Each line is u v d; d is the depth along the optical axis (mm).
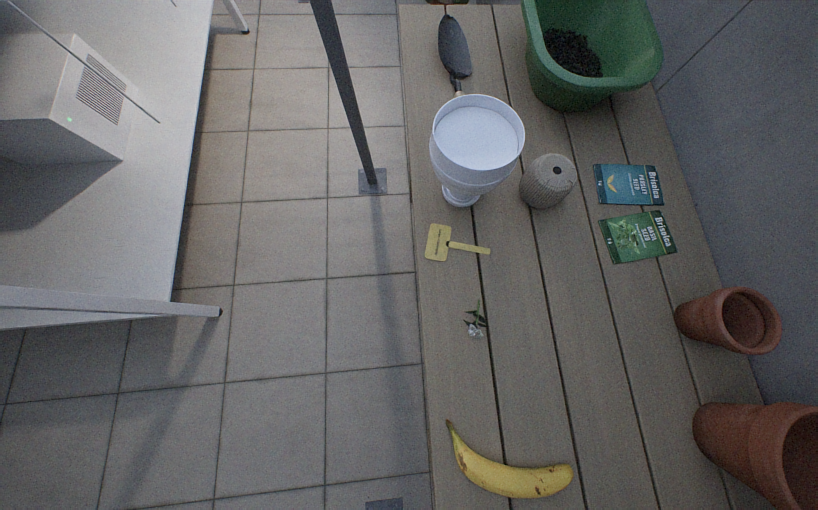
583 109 534
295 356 1175
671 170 521
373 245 1318
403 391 1164
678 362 431
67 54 949
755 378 435
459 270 449
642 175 511
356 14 1680
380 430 1123
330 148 1437
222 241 1283
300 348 1184
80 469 1036
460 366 412
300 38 1610
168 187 1091
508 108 361
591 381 417
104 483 1029
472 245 459
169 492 1033
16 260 991
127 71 1217
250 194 1349
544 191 427
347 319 1225
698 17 482
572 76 437
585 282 456
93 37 1252
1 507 995
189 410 1104
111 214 1052
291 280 1255
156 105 1182
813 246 363
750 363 441
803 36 360
